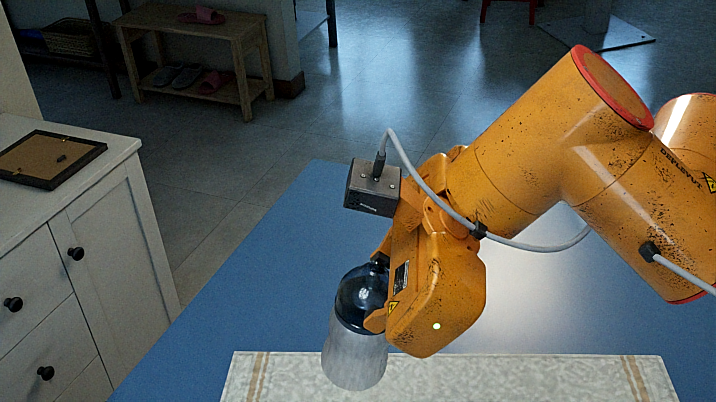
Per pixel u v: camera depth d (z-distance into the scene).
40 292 1.580
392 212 0.549
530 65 3.768
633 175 0.471
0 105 1.955
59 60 4.121
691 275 0.447
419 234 0.586
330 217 1.470
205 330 1.217
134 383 1.128
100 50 3.548
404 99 3.521
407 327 0.516
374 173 0.552
